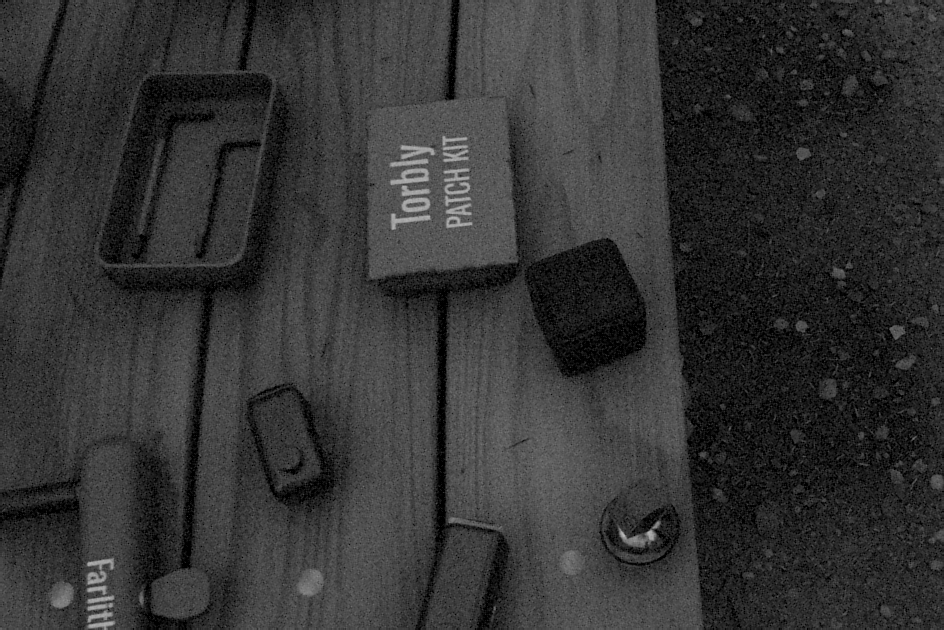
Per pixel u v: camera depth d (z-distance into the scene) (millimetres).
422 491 548
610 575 549
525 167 639
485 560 507
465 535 510
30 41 609
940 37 1766
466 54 665
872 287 1545
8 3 617
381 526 536
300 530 527
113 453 489
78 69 608
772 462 1408
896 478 1431
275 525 525
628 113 669
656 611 546
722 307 1488
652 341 608
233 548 515
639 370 599
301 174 609
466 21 675
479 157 603
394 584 525
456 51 696
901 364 1501
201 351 558
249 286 574
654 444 583
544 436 573
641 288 620
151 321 554
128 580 469
